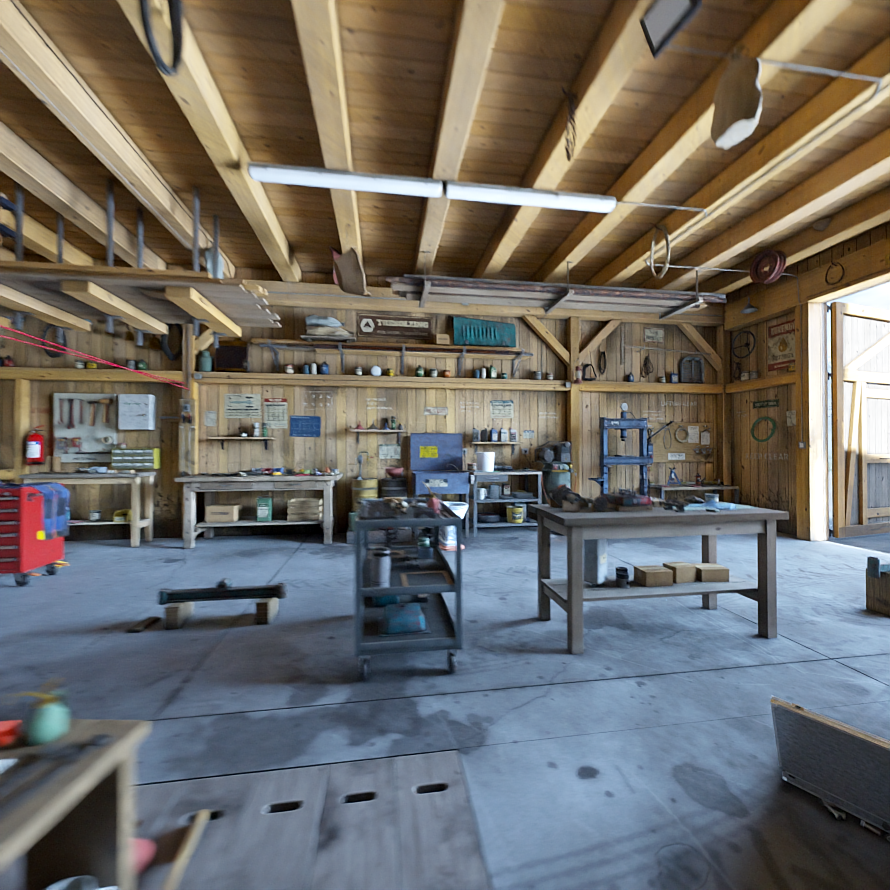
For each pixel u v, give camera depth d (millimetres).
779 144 3192
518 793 1431
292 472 5532
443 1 2316
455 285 4904
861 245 4878
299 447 5804
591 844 1247
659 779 1491
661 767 1547
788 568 4101
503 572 3979
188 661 2322
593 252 5287
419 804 1389
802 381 5385
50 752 995
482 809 1368
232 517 5190
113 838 1051
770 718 1827
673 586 2703
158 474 5530
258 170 3268
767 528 2597
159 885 1132
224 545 5102
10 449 5276
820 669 2230
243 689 2051
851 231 4326
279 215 4439
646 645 2504
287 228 4702
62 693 1124
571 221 4564
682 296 5280
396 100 2976
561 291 5061
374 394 5964
